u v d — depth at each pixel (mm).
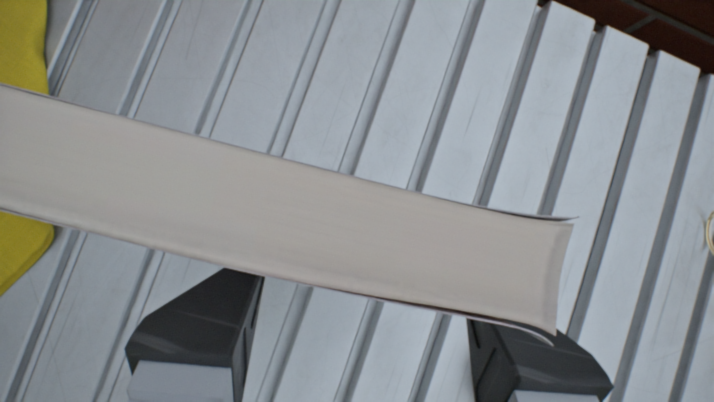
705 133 325
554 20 312
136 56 271
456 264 98
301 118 283
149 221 89
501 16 307
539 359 122
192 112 274
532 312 100
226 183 92
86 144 88
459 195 296
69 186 87
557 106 309
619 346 307
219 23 279
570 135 314
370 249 95
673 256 316
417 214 97
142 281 276
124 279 263
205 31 277
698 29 605
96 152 88
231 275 144
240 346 122
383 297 101
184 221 90
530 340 130
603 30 319
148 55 279
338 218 94
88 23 268
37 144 87
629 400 306
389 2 295
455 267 98
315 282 93
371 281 95
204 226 91
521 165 303
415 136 293
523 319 99
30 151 86
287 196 93
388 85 292
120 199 88
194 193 91
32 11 255
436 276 97
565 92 311
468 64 301
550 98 309
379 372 282
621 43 319
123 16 271
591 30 316
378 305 291
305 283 94
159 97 272
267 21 283
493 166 308
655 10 599
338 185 95
